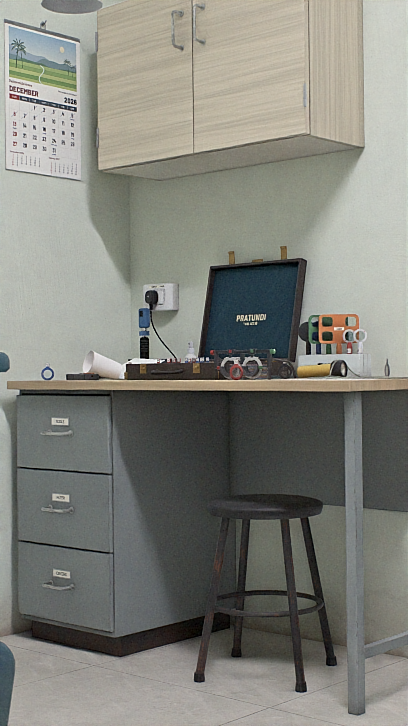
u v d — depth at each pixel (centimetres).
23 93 353.3
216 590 294.9
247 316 343.3
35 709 270.9
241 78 318.6
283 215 343.3
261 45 313.8
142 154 344.3
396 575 317.2
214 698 278.2
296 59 305.9
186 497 338.1
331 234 331.6
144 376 322.6
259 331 338.9
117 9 351.4
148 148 342.7
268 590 315.2
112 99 352.9
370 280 322.8
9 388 340.3
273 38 311.0
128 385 306.9
